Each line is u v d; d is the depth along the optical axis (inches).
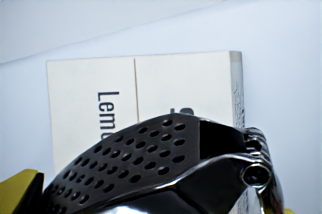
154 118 6.00
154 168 5.18
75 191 5.52
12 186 5.79
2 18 15.69
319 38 14.19
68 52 15.44
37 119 15.82
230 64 11.94
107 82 12.44
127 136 5.90
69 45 15.41
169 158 5.25
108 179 5.34
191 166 5.05
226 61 11.90
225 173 5.21
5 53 15.79
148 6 14.90
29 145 15.95
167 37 14.89
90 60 12.45
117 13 15.08
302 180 14.66
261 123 14.69
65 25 15.38
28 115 15.86
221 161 5.16
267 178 5.29
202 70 12.02
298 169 14.65
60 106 12.70
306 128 14.50
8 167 16.15
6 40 15.74
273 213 5.56
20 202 5.56
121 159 5.55
